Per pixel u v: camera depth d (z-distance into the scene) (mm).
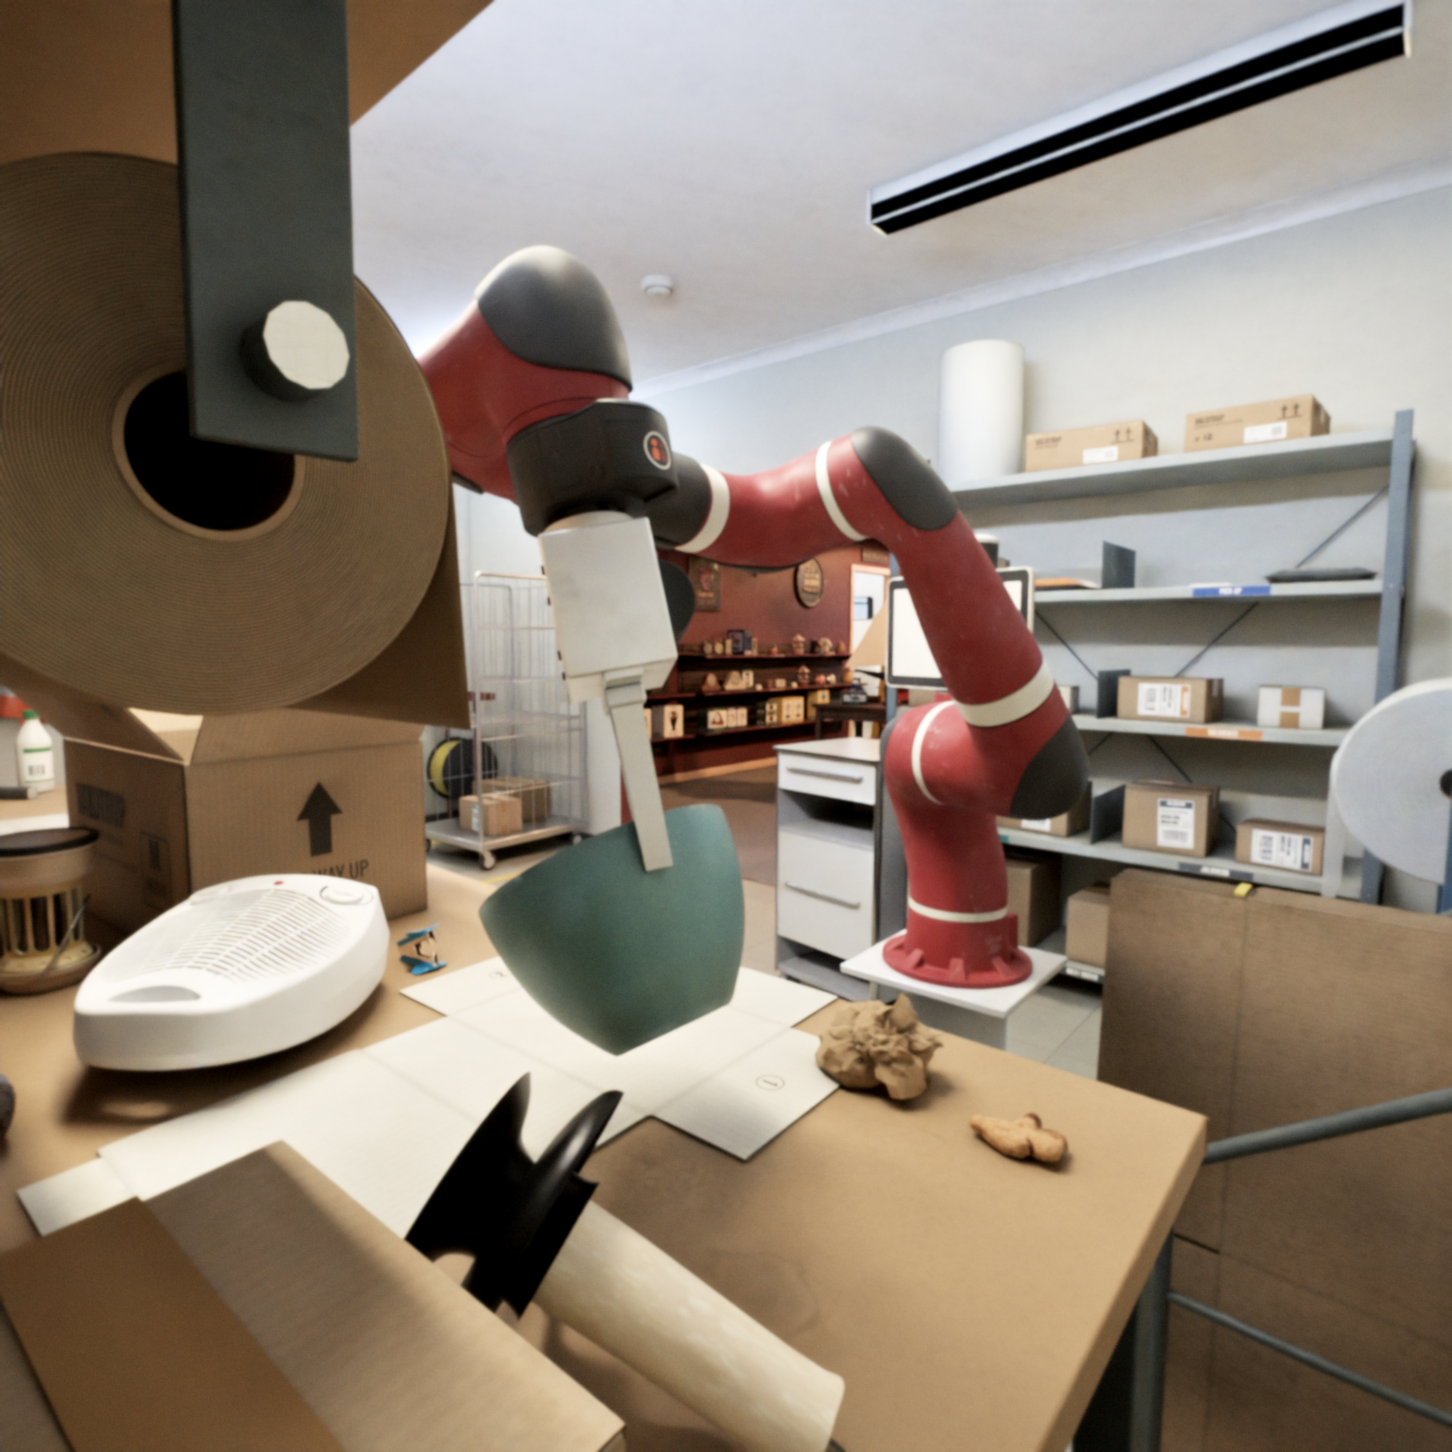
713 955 521
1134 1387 573
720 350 3976
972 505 3258
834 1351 401
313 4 227
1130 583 2913
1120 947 1187
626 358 530
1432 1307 961
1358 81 2031
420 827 1057
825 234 2831
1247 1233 1083
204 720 815
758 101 2128
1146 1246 478
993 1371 389
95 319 238
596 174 2465
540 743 5226
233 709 273
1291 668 2707
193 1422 234
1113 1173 536
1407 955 979
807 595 8735
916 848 1172
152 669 255
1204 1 1784
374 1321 272
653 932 500
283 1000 641
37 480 231
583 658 471
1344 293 2548
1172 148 2320
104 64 365
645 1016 506
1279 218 2631
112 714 828
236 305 218
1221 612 2827
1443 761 1529
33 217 226
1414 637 2497
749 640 7626
